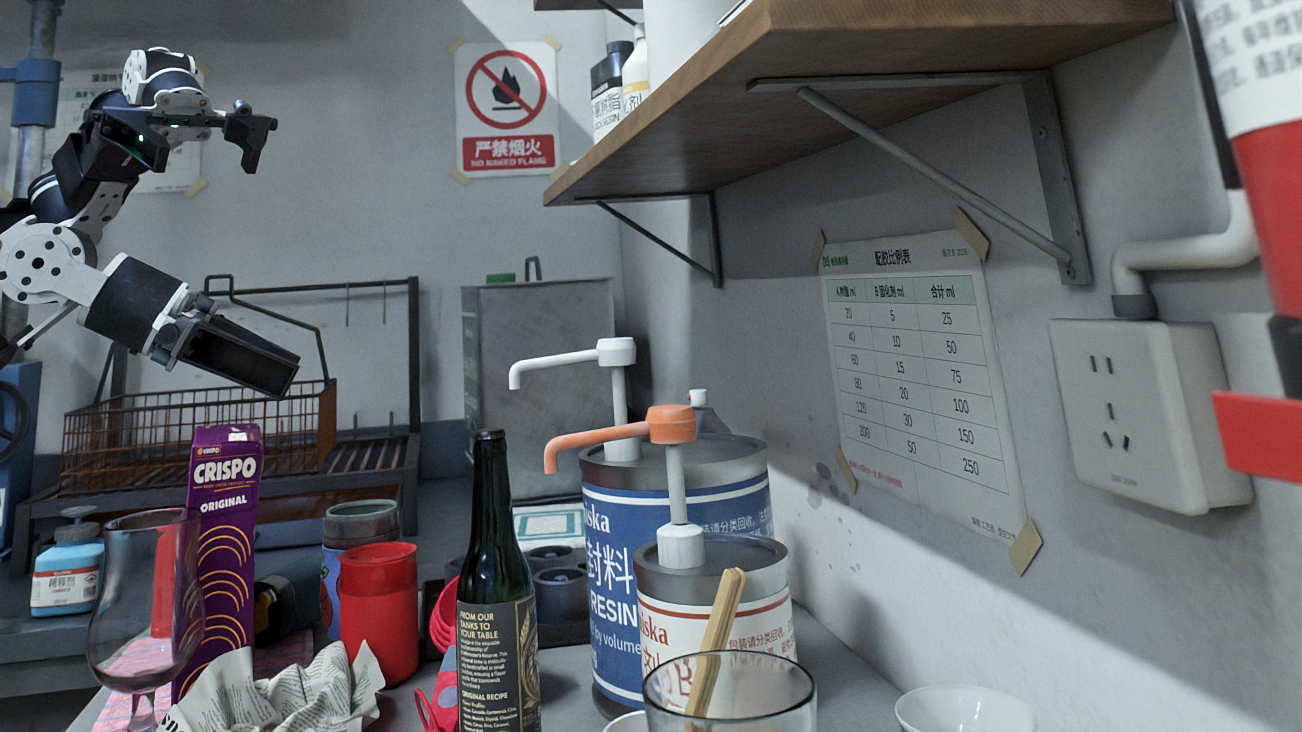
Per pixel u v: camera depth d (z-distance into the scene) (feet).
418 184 6.426
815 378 3.190
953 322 2.321
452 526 4.667
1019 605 2.086
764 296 3.671
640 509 2.551
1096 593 1.840
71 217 3.406
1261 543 1.468
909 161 1.859
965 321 2.268
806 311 3.258
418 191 6.413
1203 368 1.521
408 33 6.718
